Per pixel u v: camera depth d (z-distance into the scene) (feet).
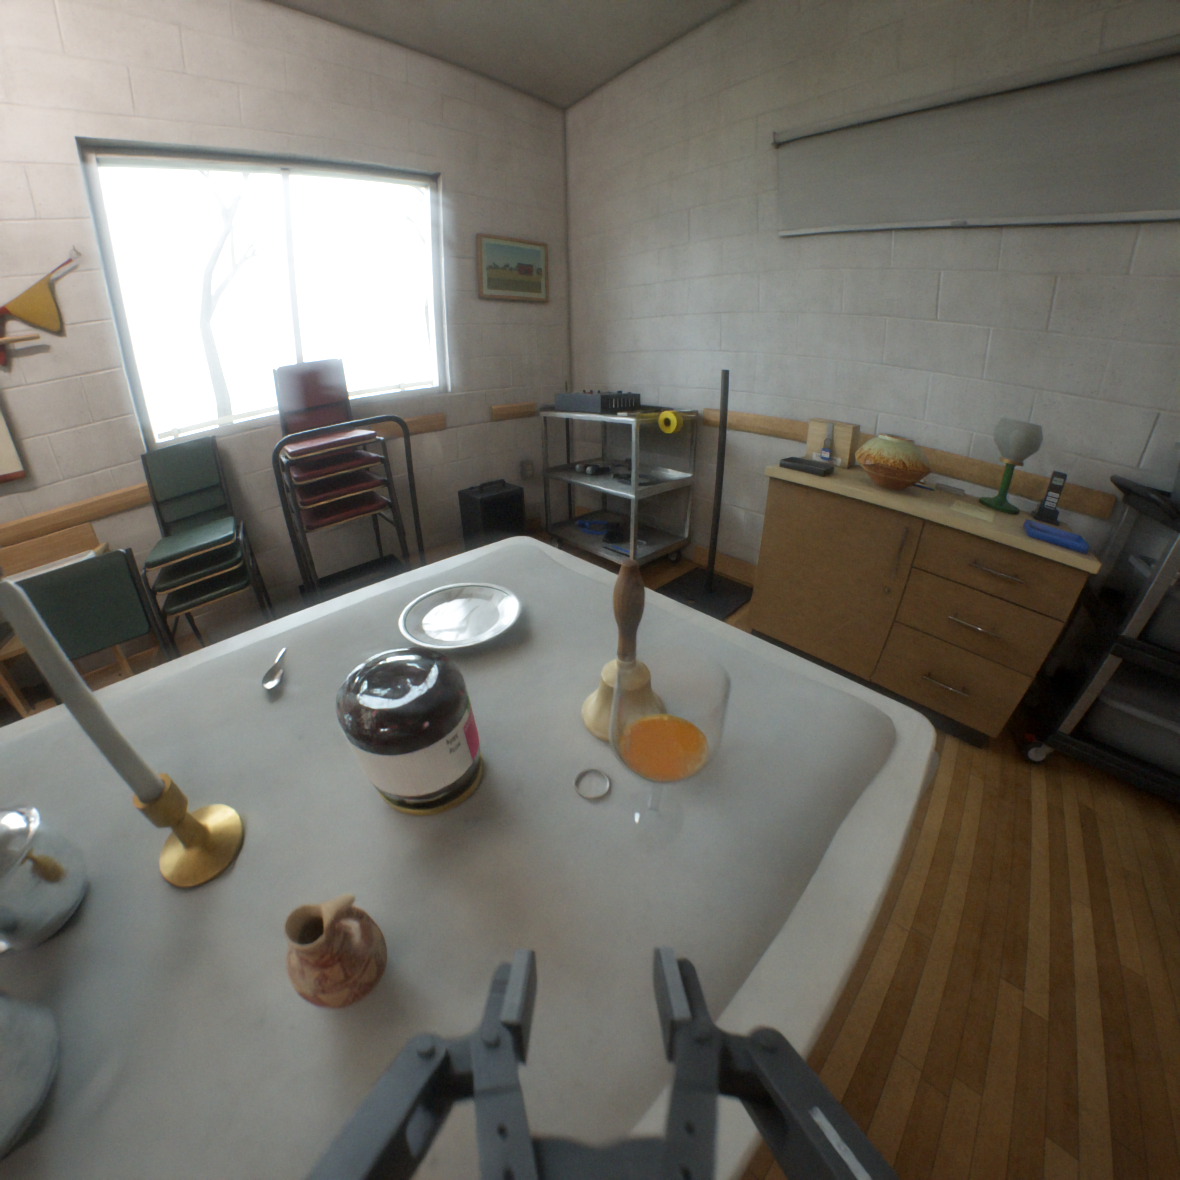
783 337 5.279
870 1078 1.341
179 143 2.856
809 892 0.728
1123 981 1.296
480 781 1.074
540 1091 0.417
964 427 3.862
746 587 7.020
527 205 6.524
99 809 0.766
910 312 3.838
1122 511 2.624
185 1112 0.311
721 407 5.586
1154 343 2.069
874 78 2.780
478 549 2.548
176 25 2.218
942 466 4.197
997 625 2.939
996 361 3.300
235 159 3.441
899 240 3.540
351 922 0.566
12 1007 0.282
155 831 0.758
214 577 4.521
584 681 1.460
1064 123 1.866
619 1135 0.369
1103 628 2.457
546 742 1.210
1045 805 2.606
